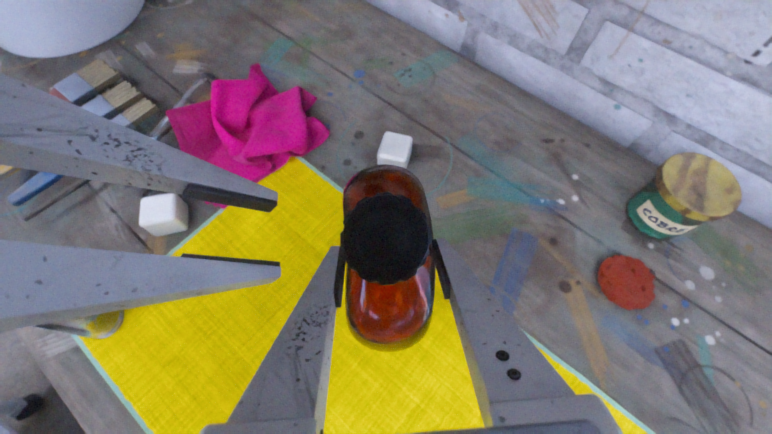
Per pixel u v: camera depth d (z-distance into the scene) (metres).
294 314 0.123
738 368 0.412
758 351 0.420
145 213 0.450
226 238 0.477
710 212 0.399
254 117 0.536
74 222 0.488
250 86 0.532
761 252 0.473
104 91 0.590
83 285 0.094
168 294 0.107
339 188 0.511
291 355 0.107
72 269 0.094
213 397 0.395
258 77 0.579
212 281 0.116
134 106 0.531
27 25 0.566
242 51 0.632
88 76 0.557
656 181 0.430
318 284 0.138
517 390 0.093
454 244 0.476
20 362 1.207
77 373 0.407
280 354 0.108
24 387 1.174
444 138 0.552
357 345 0.419
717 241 0.479
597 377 0.407
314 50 0.633
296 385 0.098
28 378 1.186
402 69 0.614
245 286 0.129
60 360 0.413
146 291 0.103
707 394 0.400
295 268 0.459
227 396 0.395
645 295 0.436
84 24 0.599
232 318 0.432
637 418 0.390
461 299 0.126
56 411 1.144
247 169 0.511
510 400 0.089
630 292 0.438
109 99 0.537
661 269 0.462
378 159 0.500
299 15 0.674
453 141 0.549
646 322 0.433
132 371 0.407
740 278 0.457
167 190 0.127
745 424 0.387
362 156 0.536
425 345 0.419
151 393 0.397
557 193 0.510
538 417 0.084
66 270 0.093
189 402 0.393
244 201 0.138
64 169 0.109
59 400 1.158
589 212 0.497
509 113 0.573
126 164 0.114
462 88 0.596
